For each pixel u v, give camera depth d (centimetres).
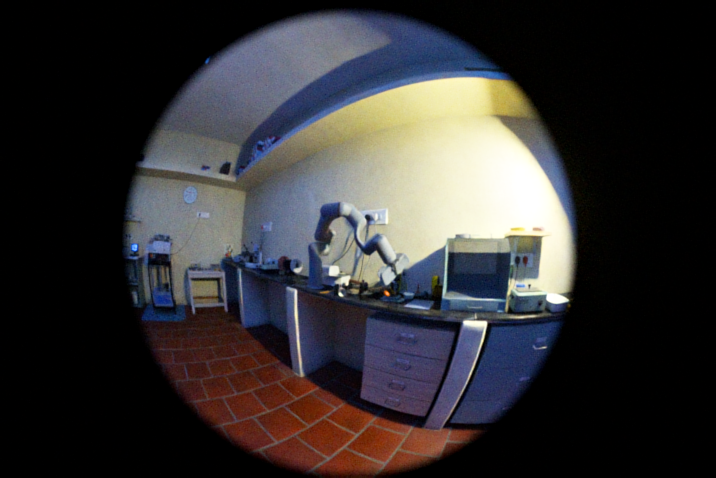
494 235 85.9
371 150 143.7
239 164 288.8
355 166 153.0
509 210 78.4
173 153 157.8
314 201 181.3
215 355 111.6
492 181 85.5
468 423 45.5
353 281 120.7
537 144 53.5
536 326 36.4
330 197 168.4
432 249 112.3
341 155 163.6
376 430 62.7
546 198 56.1
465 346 57.4
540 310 38.7
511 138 69.7
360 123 132.5
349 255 152.1
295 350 124.4
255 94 154.7
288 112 212.8
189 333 124.8
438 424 52.4
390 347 84.5
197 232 228.1
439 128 106.9
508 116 66.2
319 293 112.1
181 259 199.1
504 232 81.2
